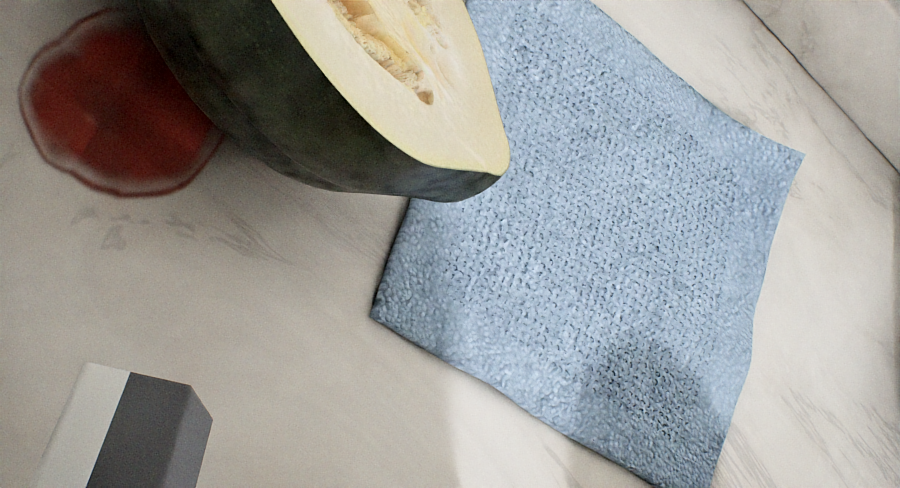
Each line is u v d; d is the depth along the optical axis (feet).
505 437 2.096
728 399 2.417
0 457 1.605
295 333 1.895
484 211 2.149
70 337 1.689
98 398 0.361
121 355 1.726
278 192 1.924
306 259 1.931
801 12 2.680
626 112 2.406
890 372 2.767
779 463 2.491
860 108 2.820
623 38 2.436
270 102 1.638
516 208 2.193
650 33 2.506
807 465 2.541
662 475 2.276
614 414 2.234
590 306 2.254
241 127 1.720
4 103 1.696
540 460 2.131
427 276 2.045
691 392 2.365
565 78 2.317
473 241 2.121
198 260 1.823
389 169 1.714
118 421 0.354
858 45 2.703
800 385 2.575
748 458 2.440
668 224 2.417
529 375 2.132
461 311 2.076
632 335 2.298
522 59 2.269
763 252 2.525
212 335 1.813
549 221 2.232
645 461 2.257
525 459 2.112
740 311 2.488
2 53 1.707
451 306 2.065
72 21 1.776
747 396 2.473
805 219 2.690
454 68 1.877
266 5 1.591
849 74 2.762
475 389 2.077
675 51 2.540
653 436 2.283
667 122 2.467
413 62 1.793
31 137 1.709
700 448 2.348
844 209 2.780
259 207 1.899
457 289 2.081
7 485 1.604
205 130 1.867
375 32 1.769
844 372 2.670
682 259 2.422
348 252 1.980
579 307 2.238
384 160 1.698
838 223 2.757
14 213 1.675
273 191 1.919
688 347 2.379
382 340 1.986
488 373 2.075
